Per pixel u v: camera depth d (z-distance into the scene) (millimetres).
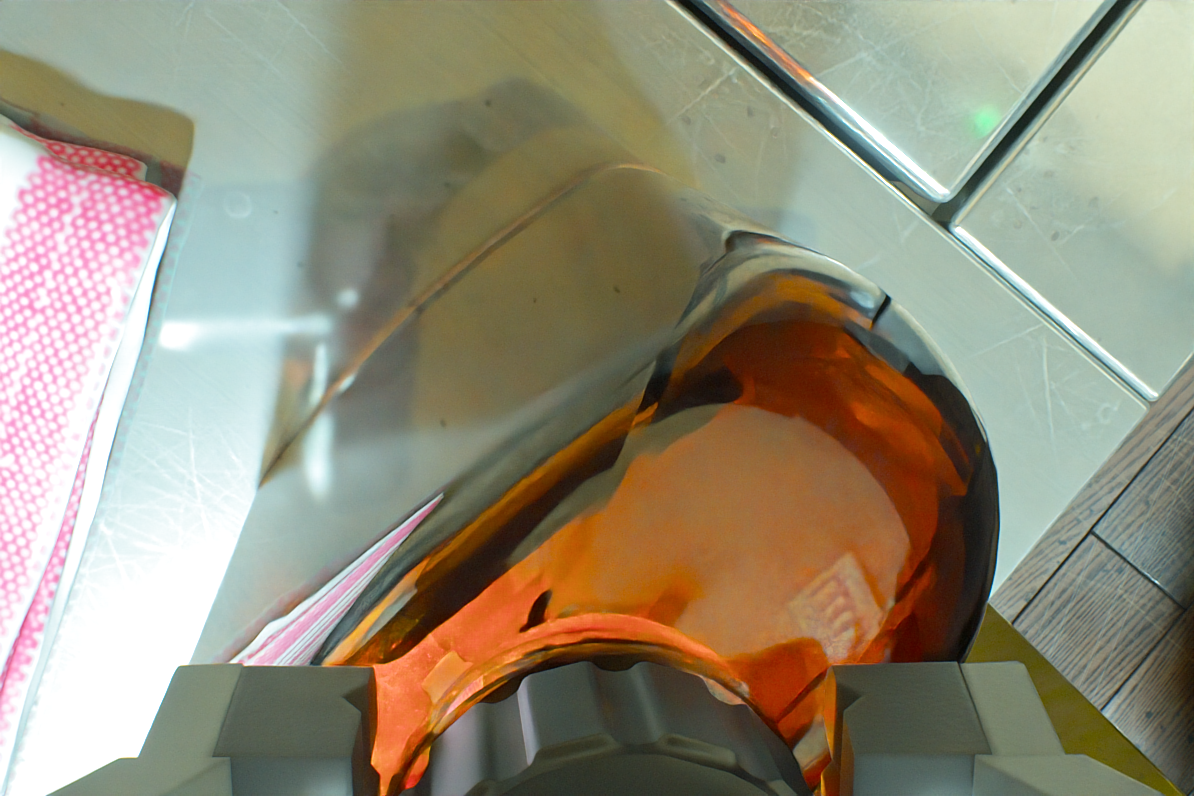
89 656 342
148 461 338
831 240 343
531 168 337
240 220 334
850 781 145
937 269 345
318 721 146
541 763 132
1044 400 351
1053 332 349
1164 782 770
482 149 336
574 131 336
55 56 327
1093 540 1196
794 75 337
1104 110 344
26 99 328
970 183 350
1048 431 352
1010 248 346
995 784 140
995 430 351
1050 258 347
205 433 339
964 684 152
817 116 509
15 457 316
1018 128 348
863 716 148
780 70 339
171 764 140
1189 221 348
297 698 150
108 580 341
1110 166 345
